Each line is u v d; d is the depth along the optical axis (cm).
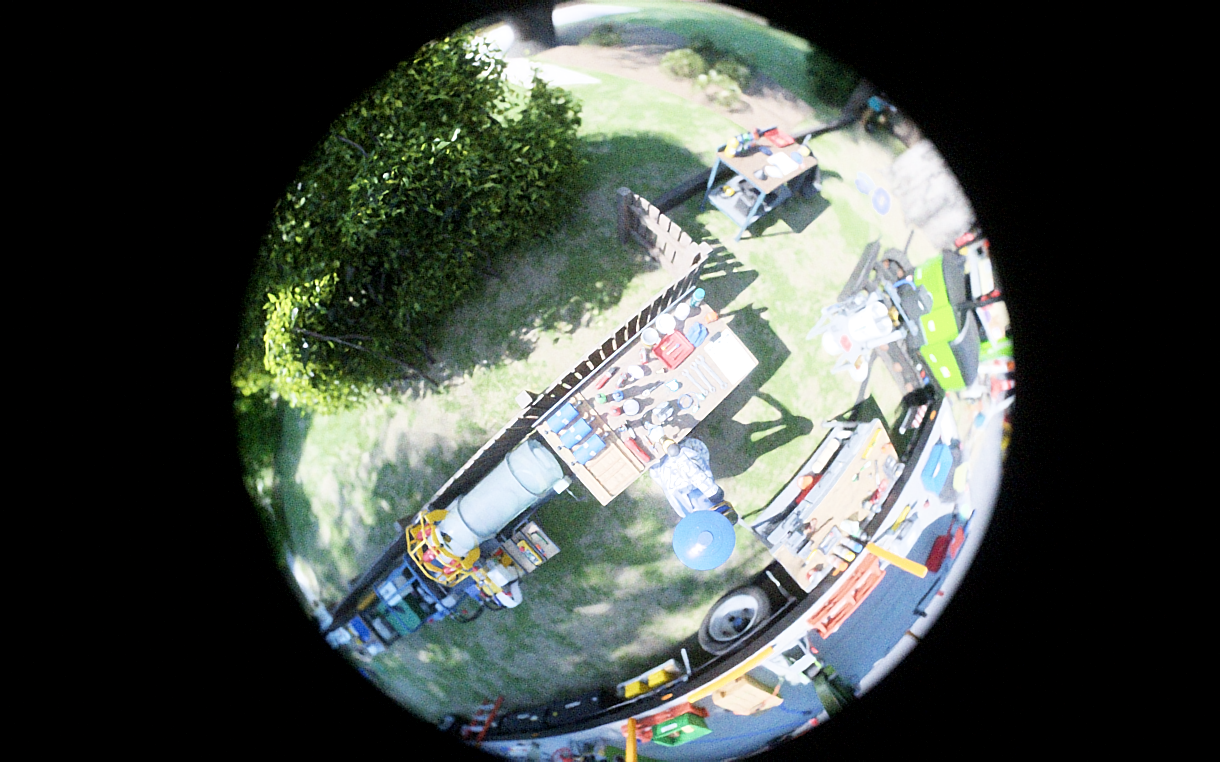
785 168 184.8
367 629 139.7
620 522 235.3
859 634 122.8
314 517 230.4
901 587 126.5
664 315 172.5
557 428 164.0
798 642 123.2
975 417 231.1
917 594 122.2
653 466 216.9
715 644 165.5
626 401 170.6
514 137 146.2
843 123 296.9
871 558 127.9
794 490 210.9
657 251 240.2
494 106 137.6
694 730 99.0
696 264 187.9
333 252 114.7
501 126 148.5
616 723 118.6
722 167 258.4
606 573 230.2
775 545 161.3
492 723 147.3
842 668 116.7
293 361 103.6
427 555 137.1
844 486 159.5
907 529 128.7
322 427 246.9
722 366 176.0
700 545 107.8
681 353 177.5
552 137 150.7
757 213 243.3
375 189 88.6
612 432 171.5
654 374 176.5
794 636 128.6
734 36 383.3
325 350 143.3
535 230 212.2
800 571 152.6
